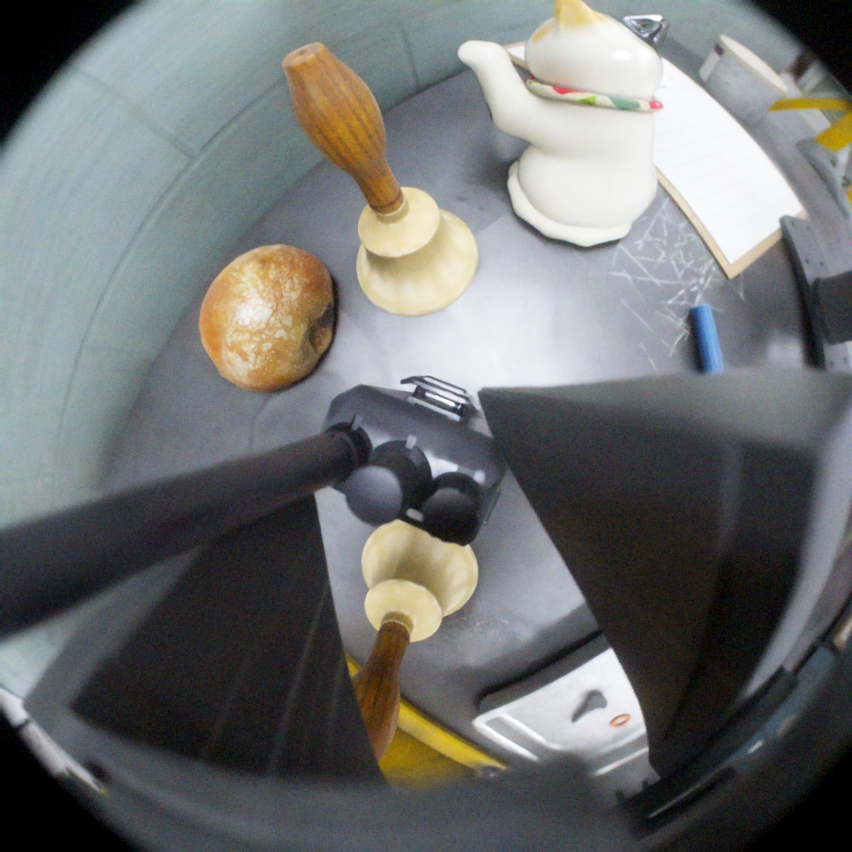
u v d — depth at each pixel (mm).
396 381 204
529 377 194
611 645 51
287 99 162
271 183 243
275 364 171
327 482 67
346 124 65
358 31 124
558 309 189
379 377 205
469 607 209
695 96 140
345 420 89
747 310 168
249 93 132
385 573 169
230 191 214
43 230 67
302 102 54
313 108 56
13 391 107
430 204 140
